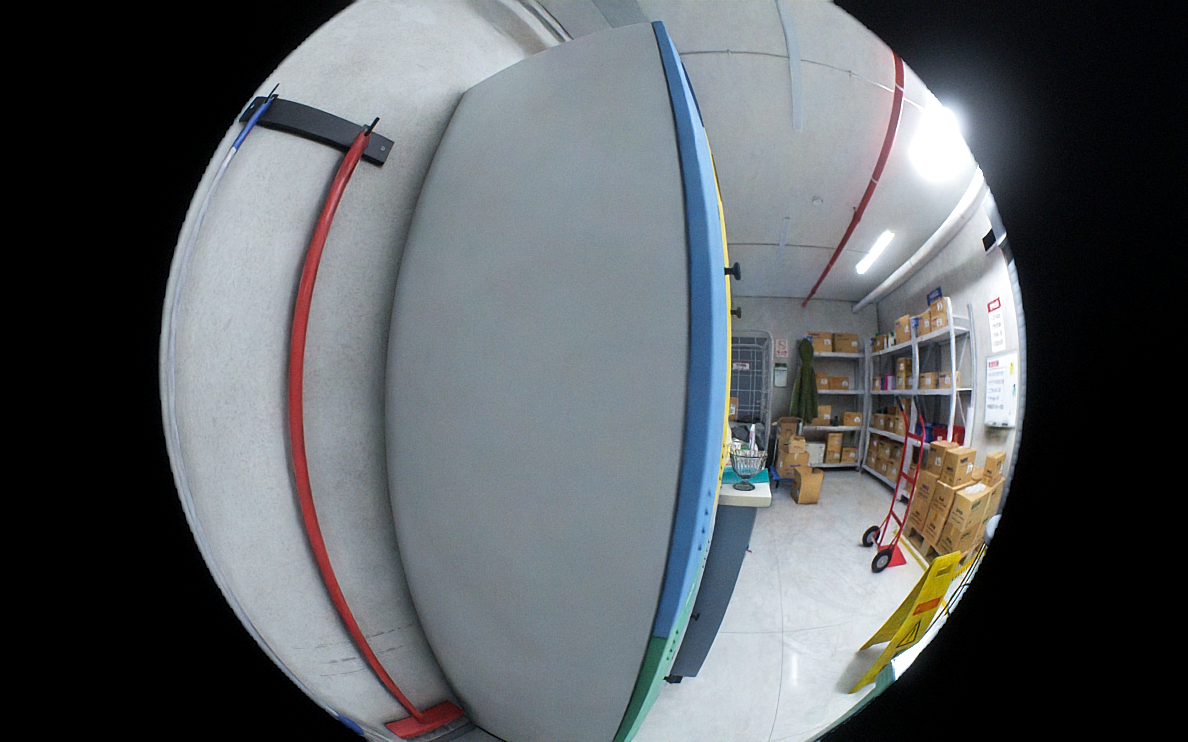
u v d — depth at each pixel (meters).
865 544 1.341
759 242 2.843
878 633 0.367
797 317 4.347
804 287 3.852
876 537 1.292
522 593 0.285
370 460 0.386
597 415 0.262
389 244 0.404
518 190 0.324
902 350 2.568
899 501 1.807
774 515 2.425
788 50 0.548
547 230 0.299
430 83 0.363
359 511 0.350
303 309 0.250
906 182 0.961
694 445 0.228
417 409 0.372
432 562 0.358
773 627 0.923
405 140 0.372
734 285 4.344
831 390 3.630
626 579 0.238
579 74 0.310
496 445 0.307
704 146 0.371
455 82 0.418
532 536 0.282
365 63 0.197
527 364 0.296
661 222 0.249
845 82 0.540
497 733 0.317
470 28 0.363
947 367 1.511
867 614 0.637
